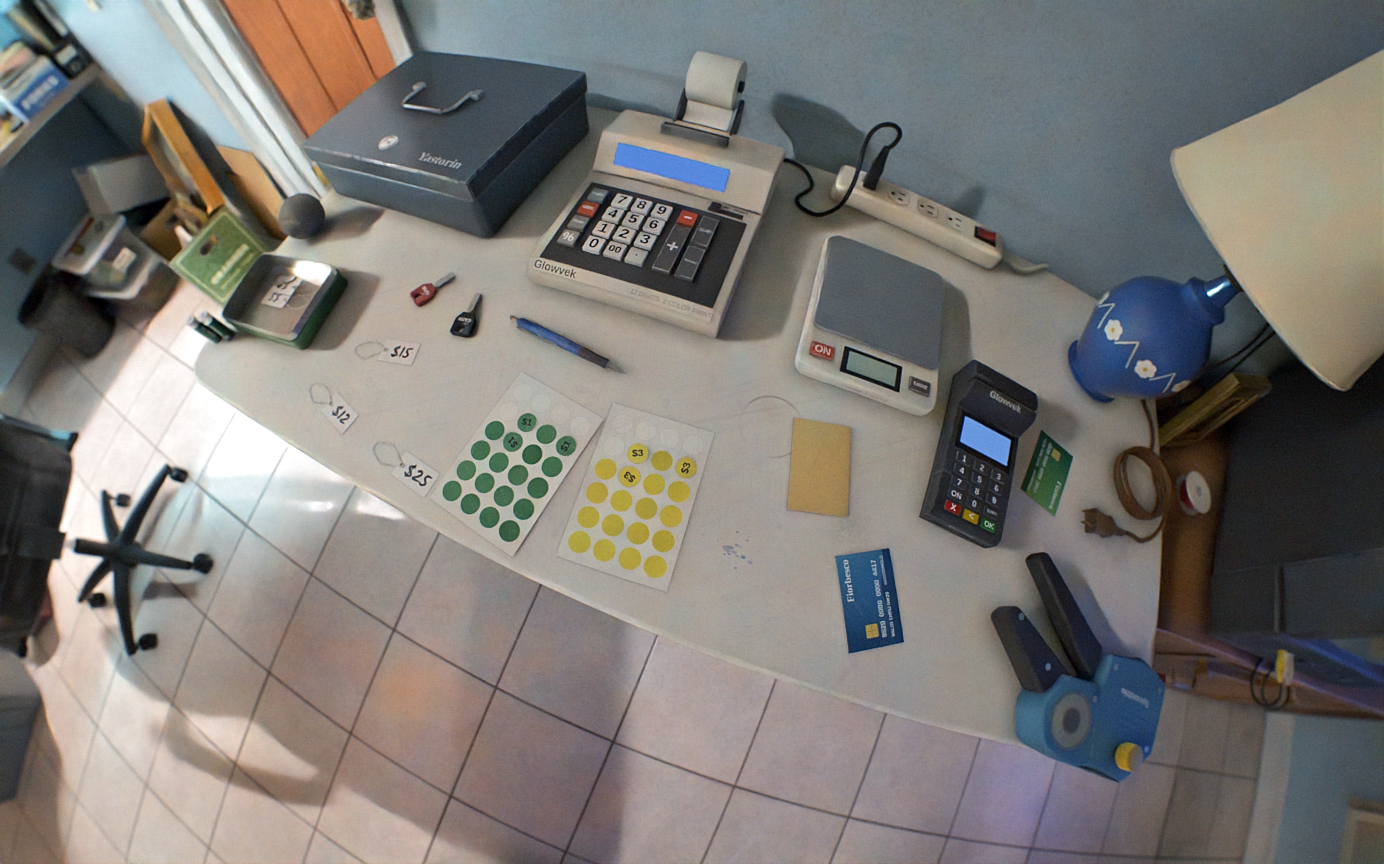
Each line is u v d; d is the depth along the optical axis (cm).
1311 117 14.1
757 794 89.1
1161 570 41.8
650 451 39.5
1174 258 42.4
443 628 98.0
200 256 109.7
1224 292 27.9
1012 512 39.4
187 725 79.4
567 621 101.1
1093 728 28.7
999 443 39.0
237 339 41.3
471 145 40.7
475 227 45.3
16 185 78.9
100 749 70.4
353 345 41.7
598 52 52.3
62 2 46.4
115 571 79.5
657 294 41.4
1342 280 15.0
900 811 87.7
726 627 34.8
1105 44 28.3
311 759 82.4
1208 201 21.8
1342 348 16.6
